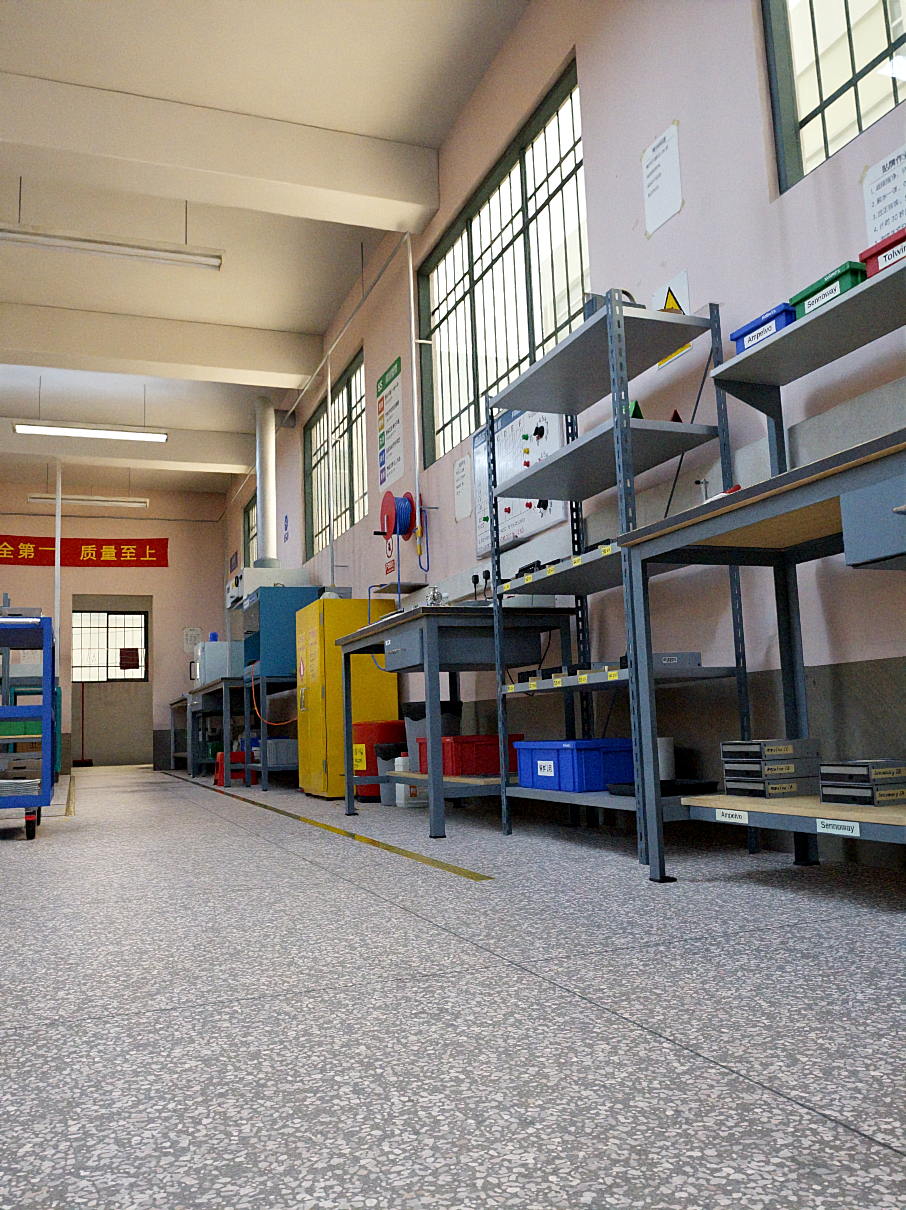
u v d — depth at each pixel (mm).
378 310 6199
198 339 7236
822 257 2497
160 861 2942
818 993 1274
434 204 5145
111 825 4264
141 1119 936
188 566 12107
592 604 3605
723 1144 832
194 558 12146
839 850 2420
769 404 2513
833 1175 764
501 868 2538
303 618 5778
